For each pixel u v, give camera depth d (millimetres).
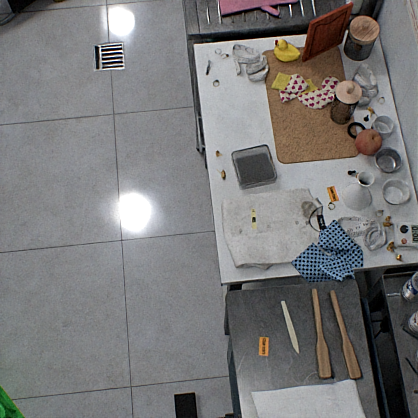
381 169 2114
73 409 2745
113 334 2853
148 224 3028
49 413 2740
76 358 2818
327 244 2030
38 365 2808
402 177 2144
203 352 2826
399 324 1892
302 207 2100
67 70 3313
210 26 2331
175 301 2903
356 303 1959
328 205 2108
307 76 2271
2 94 3266
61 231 3017
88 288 2924
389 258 2049
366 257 2050
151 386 2777
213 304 2898
